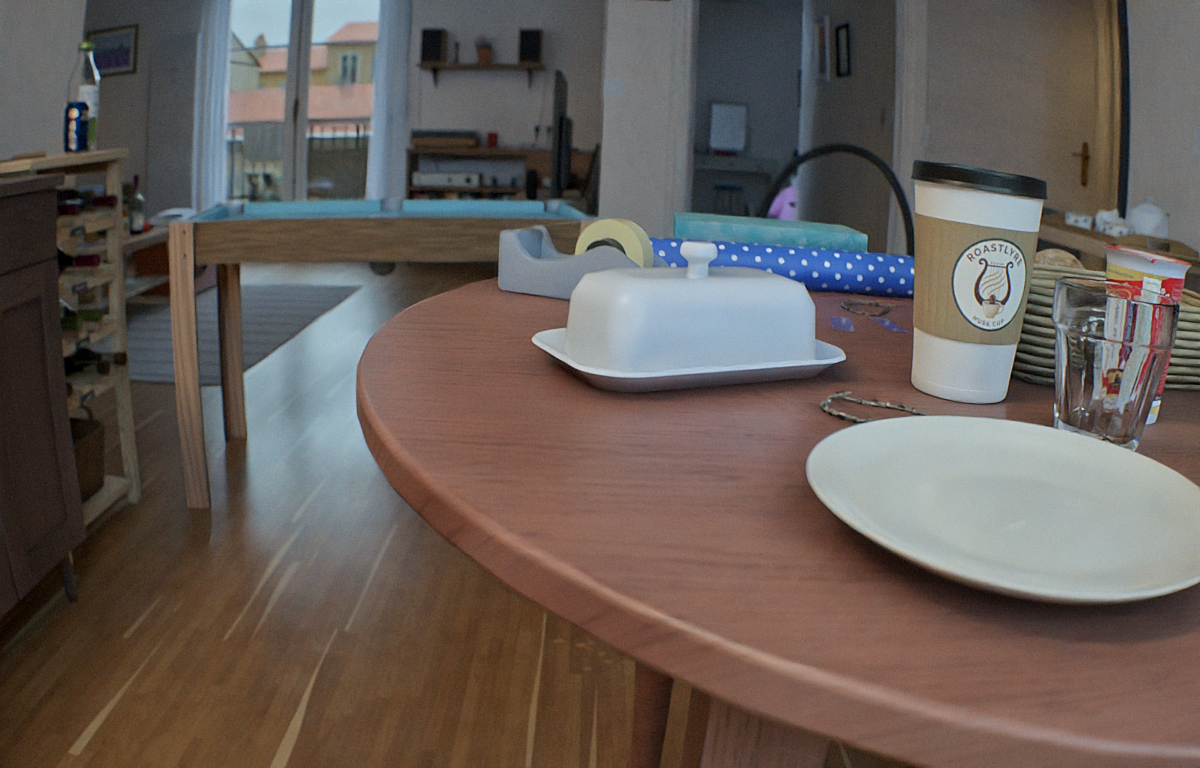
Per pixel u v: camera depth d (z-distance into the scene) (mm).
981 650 259
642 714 945
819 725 253
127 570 1763
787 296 565
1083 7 3472
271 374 3316
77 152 1738
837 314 805
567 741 1351
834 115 4886
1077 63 3555
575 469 409
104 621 1550
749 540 342
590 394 525
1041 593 255
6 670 1318
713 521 359
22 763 1087
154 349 3603
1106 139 3642
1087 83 3578
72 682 1334
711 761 383
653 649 290
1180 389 594
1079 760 207
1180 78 1930
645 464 419
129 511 2053
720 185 9334
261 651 1533
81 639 1473
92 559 1788
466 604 1769
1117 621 268
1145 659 241
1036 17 3509
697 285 545
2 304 1267
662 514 364
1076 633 263
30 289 1356
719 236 972
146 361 3410
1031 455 410
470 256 2070
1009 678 241
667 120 3726
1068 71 3569
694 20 3685
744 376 549
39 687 1295
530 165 5786
